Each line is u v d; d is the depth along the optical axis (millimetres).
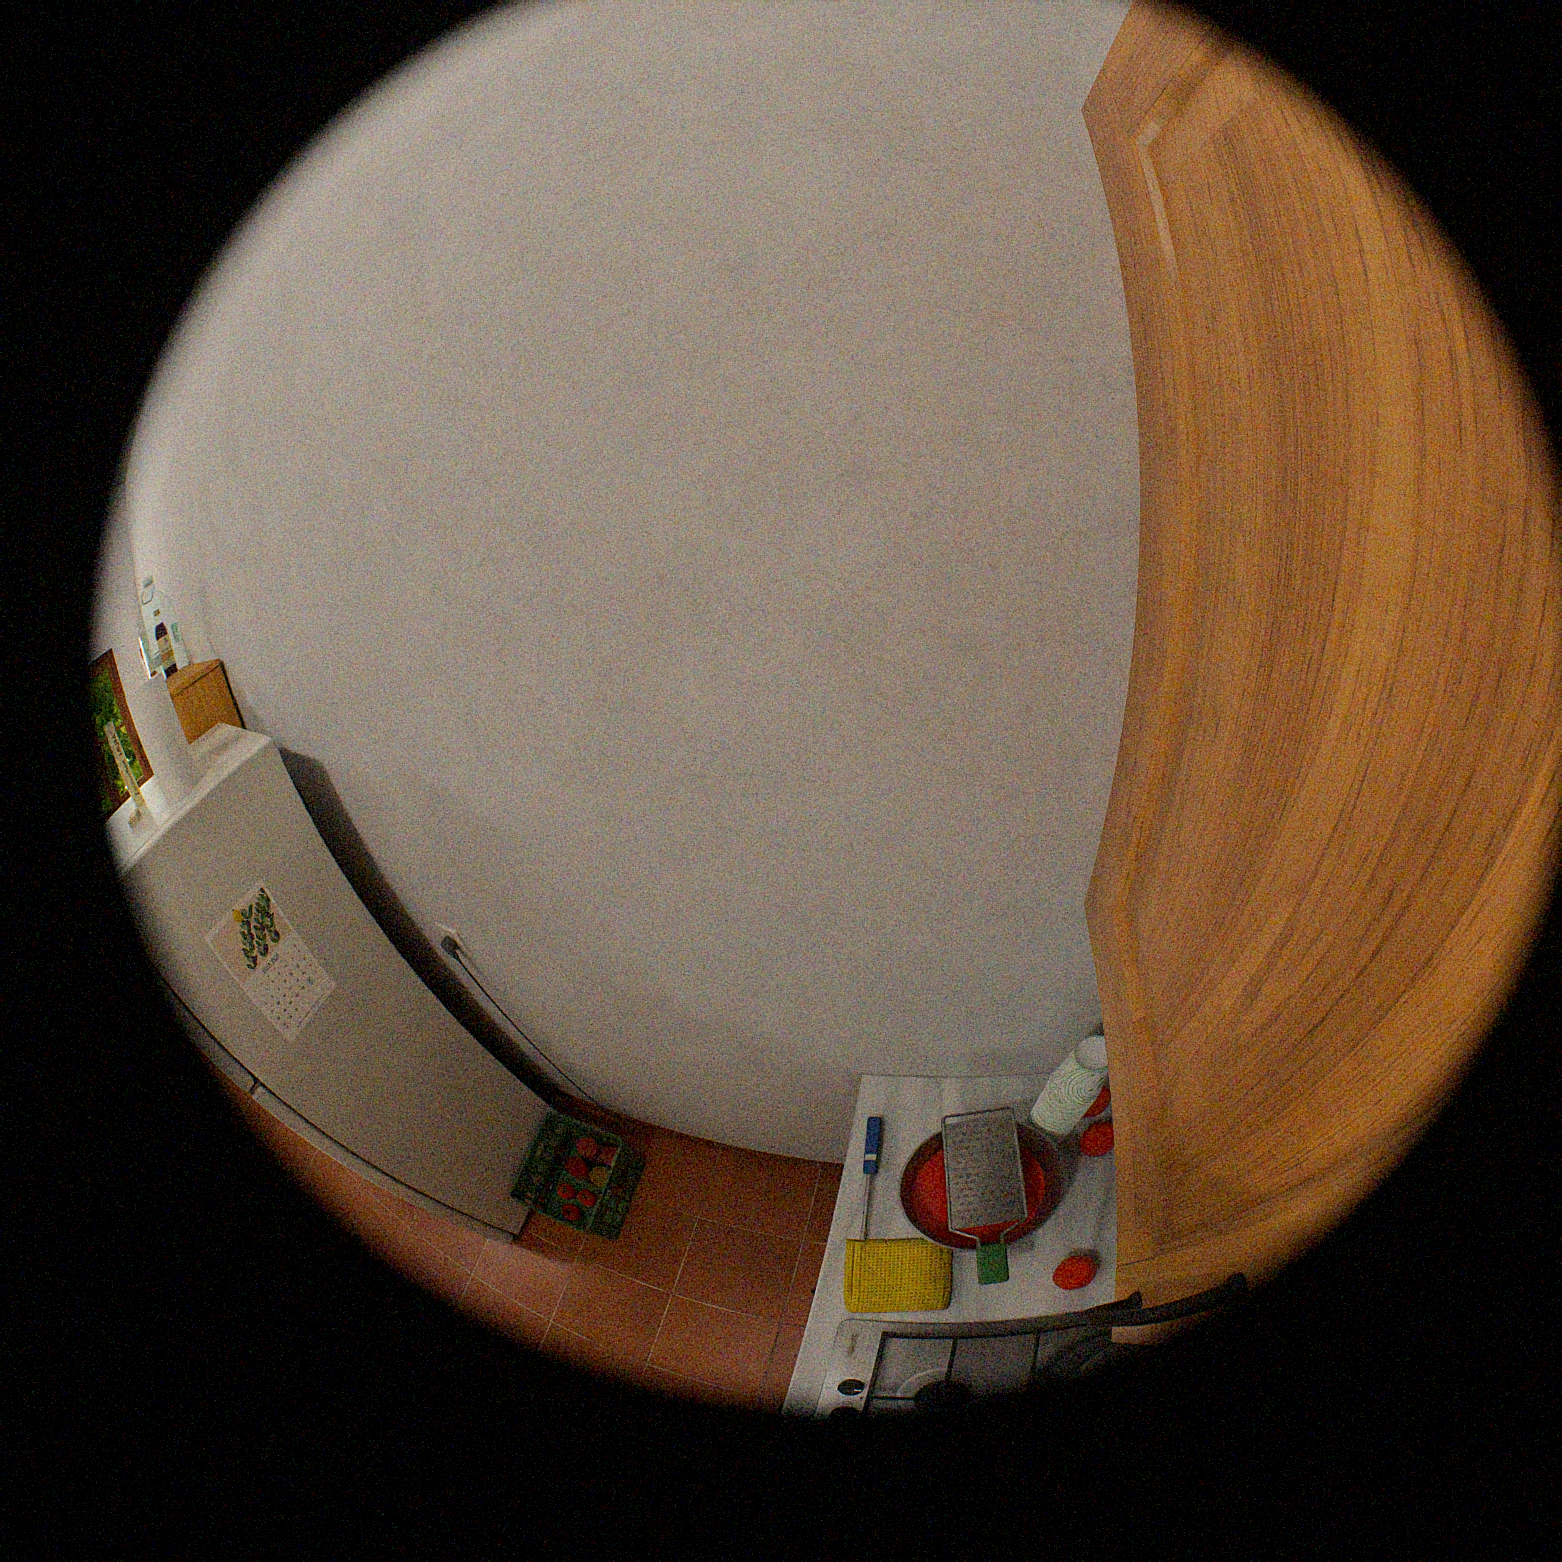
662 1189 1087
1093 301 318
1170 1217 139
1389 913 86
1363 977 89
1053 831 516
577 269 359
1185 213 158
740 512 437
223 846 452
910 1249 454
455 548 496
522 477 451
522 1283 585
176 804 382
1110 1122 608
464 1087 893
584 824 626
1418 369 63
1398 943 78
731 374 390
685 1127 1211
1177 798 283
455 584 515
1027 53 209
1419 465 76
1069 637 435
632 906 681
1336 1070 83
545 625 514
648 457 428
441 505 477
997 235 309
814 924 627
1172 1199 148
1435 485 71
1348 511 116
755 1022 769
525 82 244
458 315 383
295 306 373
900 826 541
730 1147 1219
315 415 450
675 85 262
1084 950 587
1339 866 119
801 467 415
